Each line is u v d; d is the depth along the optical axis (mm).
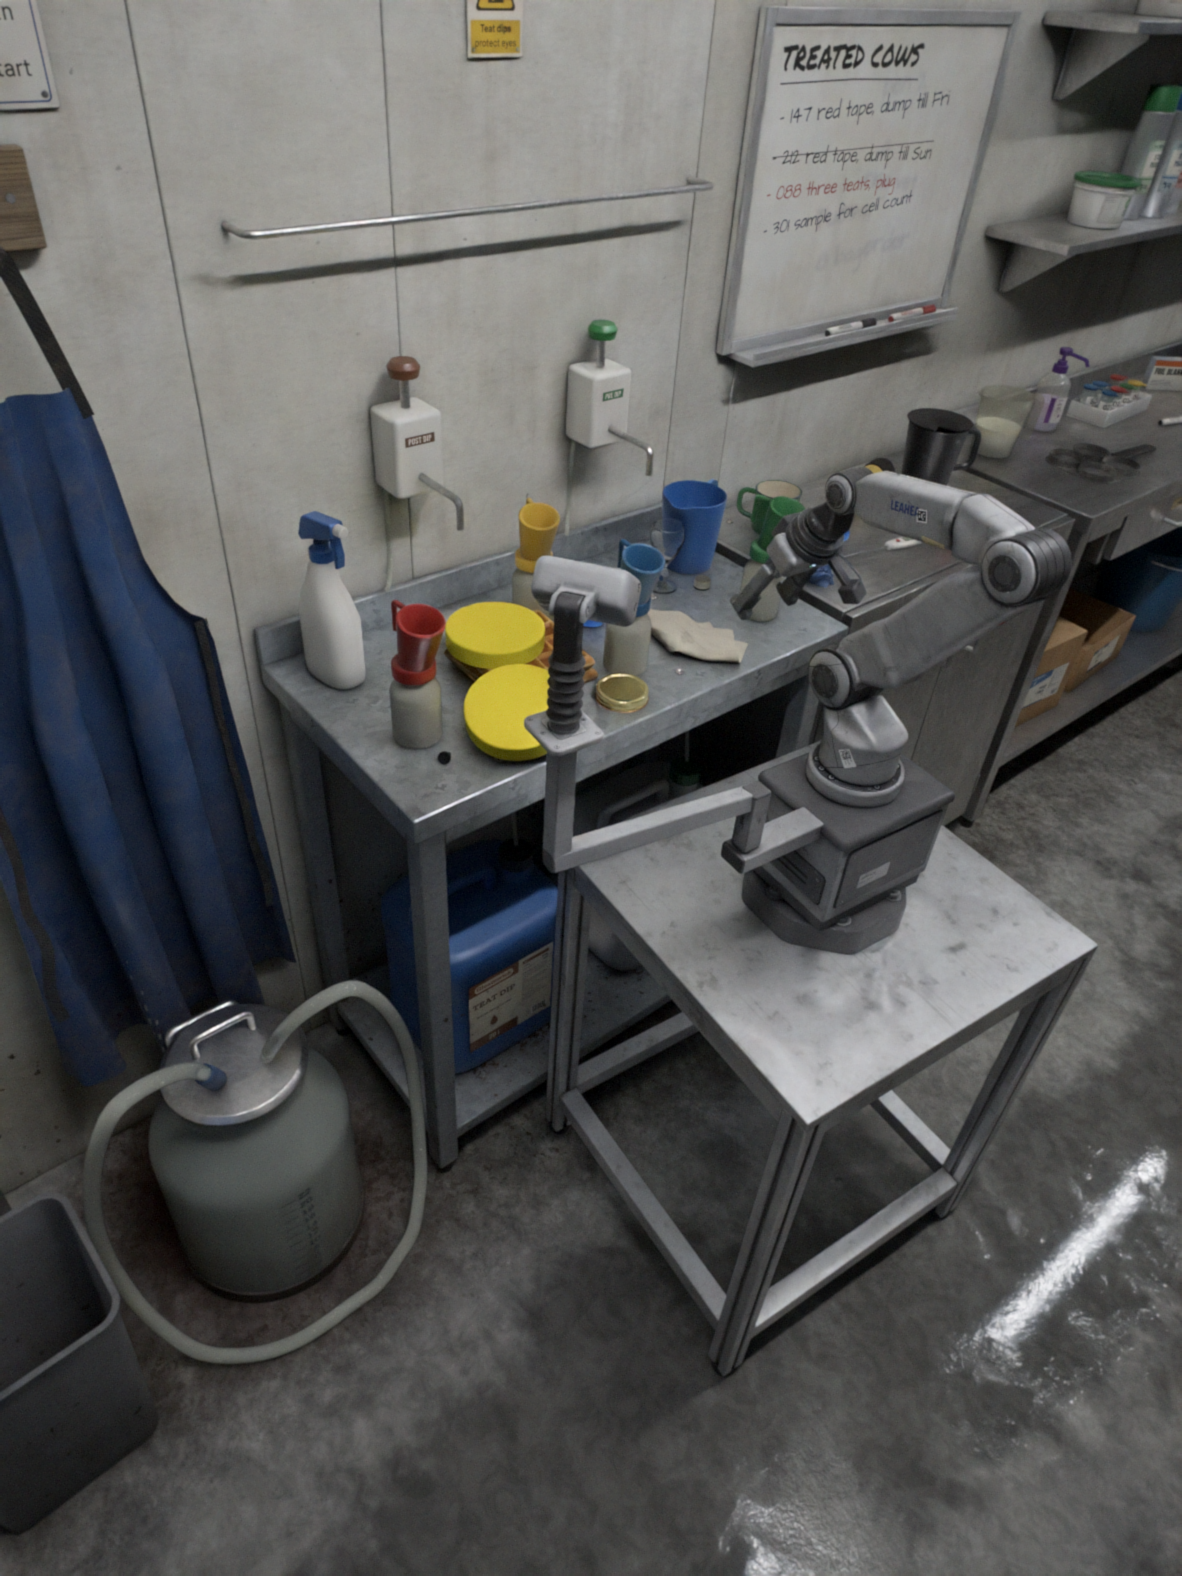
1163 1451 1631
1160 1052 2227
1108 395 2553
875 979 1384
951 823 2775
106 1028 1747
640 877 1510
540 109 1419
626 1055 1985
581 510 1864
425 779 1402
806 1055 1284
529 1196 1902
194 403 1334
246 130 1207
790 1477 1577
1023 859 2679
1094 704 2880
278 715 1679
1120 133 2294
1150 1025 2282
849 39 1669
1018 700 2491
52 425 1178
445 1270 1791
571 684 958
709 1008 1333
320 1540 1486
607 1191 1918
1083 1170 2001
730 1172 1960
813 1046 1295
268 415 1404
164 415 1318
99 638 1374
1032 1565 1506
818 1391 1672
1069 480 2317
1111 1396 1689
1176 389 2835
